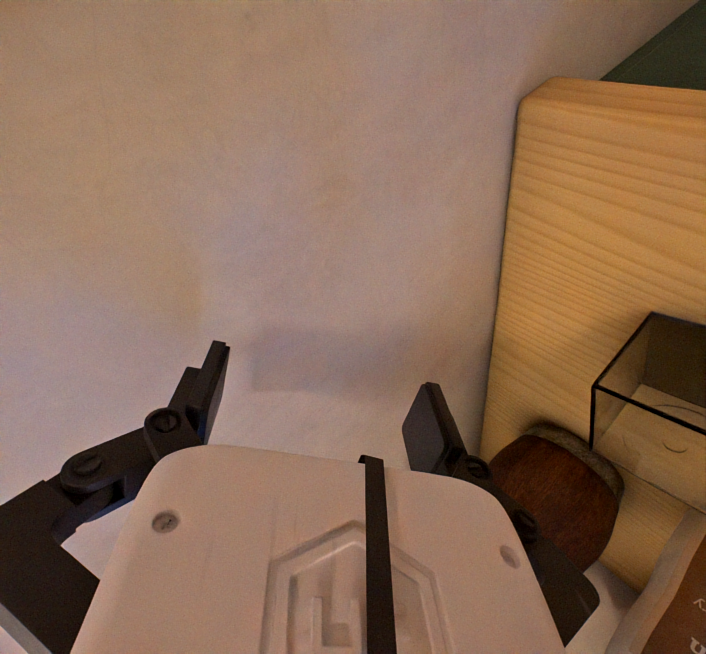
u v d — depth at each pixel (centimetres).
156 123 12.7
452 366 40.8
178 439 11.6
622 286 27.3
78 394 15.4
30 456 15.4
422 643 7.6
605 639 53.8
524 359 41.2
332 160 18.1
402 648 7.5
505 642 8.1
